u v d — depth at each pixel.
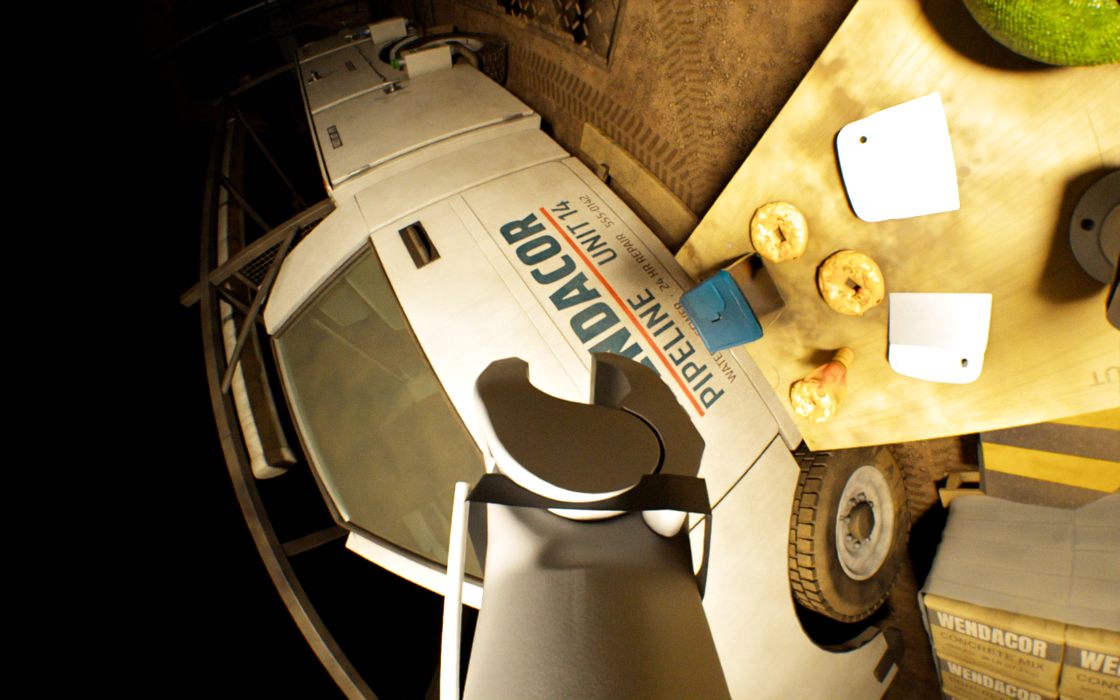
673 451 0.081
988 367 0.177
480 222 0.869
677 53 0.827
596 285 0.858
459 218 0.870
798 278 0.376
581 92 1.346
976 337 0.179
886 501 0.824
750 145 0.870
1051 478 0.239
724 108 0.852
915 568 0.884
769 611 0.628
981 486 0.426
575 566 0.058
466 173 0.940
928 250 0.200
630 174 1.015
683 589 0.056
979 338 0.176
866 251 0.267
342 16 2.819
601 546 0.065
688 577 0.062
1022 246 0.112
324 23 2.745
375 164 0.885
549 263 0.859
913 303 0.239
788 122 0.261
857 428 0.385
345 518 0.691
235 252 1.032
